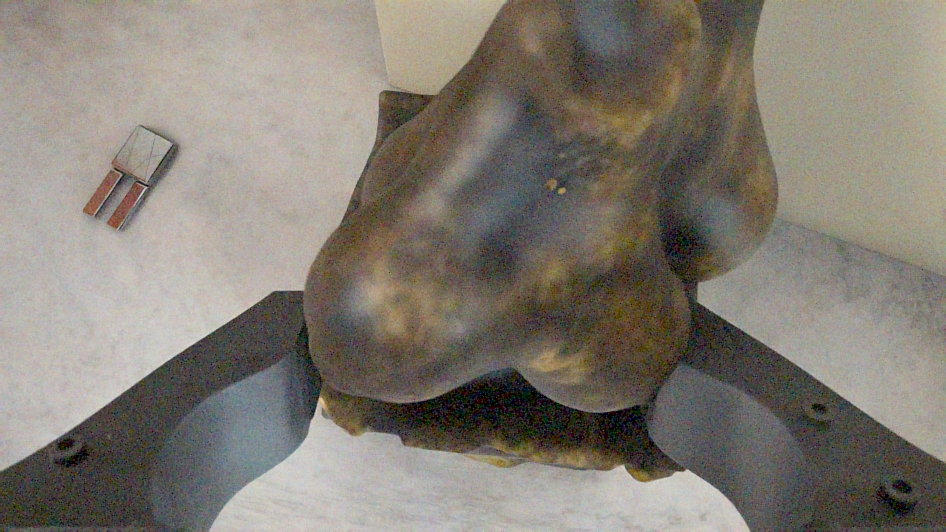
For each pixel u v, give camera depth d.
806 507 0.093
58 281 0.237
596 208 0.082
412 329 0.077
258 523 0.223
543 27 0.066
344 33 0.262
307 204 0.246
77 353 0.232
